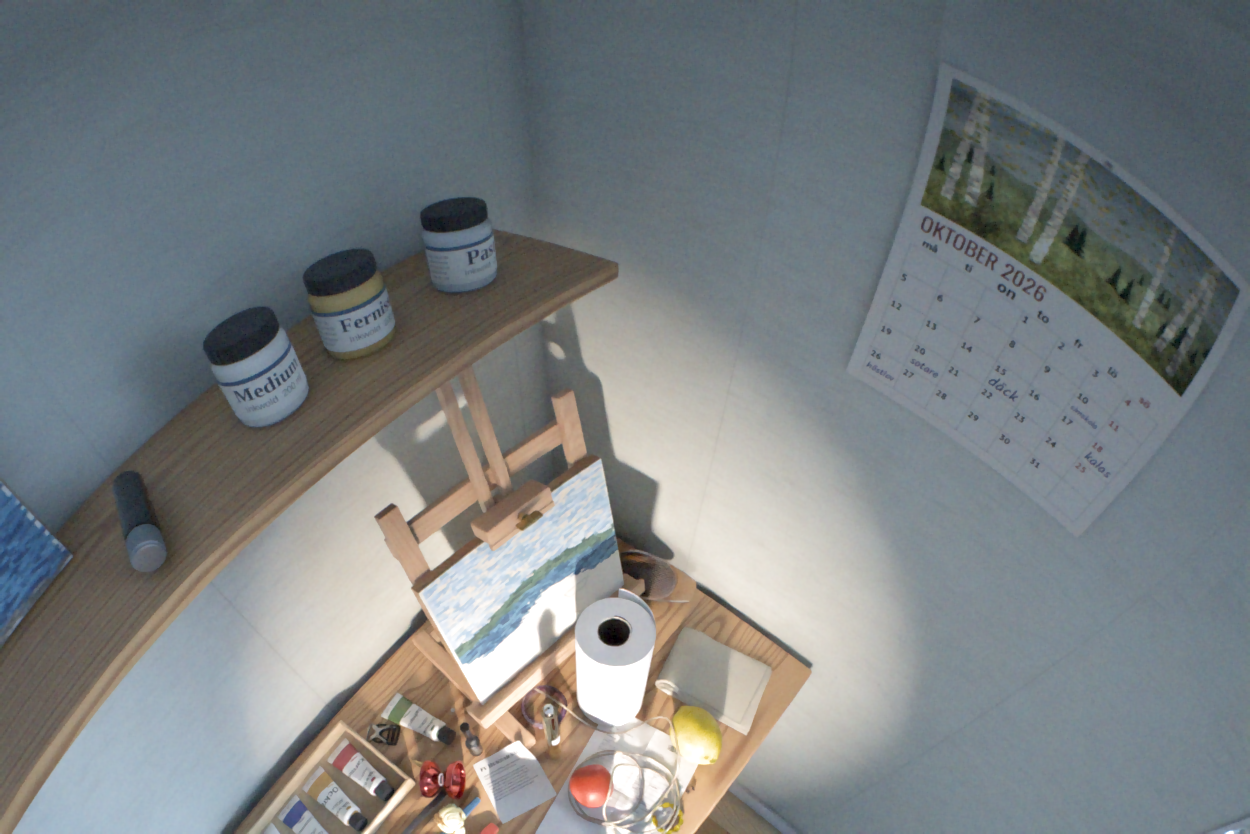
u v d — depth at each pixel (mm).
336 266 342
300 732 930
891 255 351
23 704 335
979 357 378
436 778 870
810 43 160
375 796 907
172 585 355
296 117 243
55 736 327
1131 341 235
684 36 211
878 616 768
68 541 378
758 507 768
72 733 339
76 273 227
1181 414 242
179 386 399
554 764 920
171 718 665
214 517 371
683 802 899
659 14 184
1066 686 591
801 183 338
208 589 595
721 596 1001
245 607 663
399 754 930
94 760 585
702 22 181
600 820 890
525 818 898
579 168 446
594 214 501
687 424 724
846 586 769
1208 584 334
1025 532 493
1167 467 299
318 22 123
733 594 973
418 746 933
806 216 370
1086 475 382
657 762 916
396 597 915
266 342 332
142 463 398
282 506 386
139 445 407
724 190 392
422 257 472
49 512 367
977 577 589
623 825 885
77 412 329
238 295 374
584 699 885
